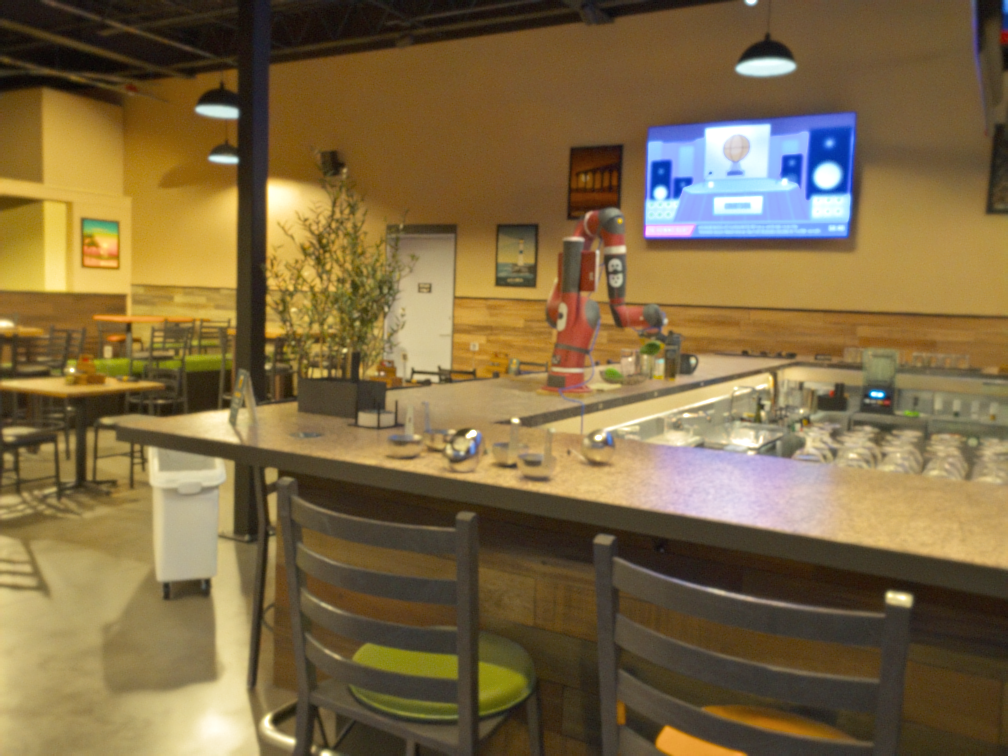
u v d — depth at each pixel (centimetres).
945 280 751.2
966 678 164.2
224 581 433.5
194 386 989.5
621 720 147.1
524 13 902.4
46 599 401.4
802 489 184.4
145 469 681.0
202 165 1196.7
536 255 944.4
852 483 192.9
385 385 273.2
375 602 234.4
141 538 502.2
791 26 803.0
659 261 877.7
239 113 491.7
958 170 742.1
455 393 342.4
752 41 821.0
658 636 134.9
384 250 1049.6
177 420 247.2
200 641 359.4
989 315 734.1
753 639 183.8
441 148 1000.9
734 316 841.6
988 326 736.2
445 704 171.5
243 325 499.4
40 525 522.2
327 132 1083.7
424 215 1017.7
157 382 671.4
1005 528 157.5
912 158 759.0
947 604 165.0
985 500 180.7
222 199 1181.3
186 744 278.8
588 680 203.6
